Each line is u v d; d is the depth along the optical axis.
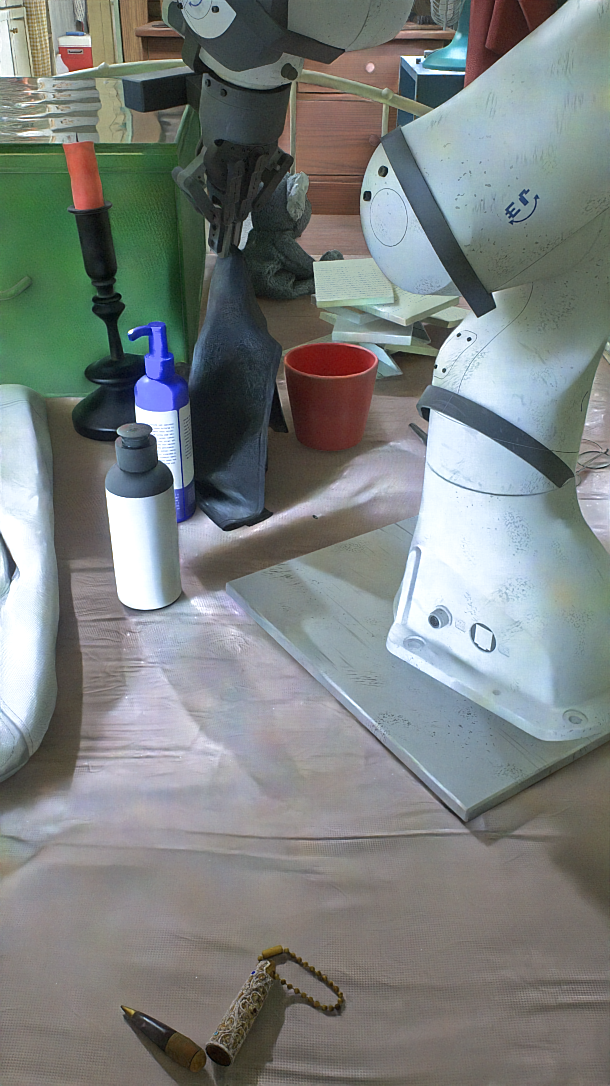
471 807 0.597
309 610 0.777
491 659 0.687
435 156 0.510
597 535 0.908
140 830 0.595
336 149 3.137
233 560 0.865
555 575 0.659
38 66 7.060
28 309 1.123
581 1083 0.463
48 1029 0.484
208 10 0.608
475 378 0.629
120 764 0.644
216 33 0.617
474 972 0.513
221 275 0.909
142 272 1.108
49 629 0.698
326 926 0.537
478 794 0.606
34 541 0.796
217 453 0.922
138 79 0.811
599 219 0.566
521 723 0.656
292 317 1.461
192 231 1.411
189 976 0.510
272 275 1.505
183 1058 0.462
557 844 0.588
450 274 0.532
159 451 0.874
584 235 0.563
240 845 0.586
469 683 0.685
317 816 0.606
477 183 0.506
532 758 0.634
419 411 0.698
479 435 0.640
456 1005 0.497
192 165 0.821
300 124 3.098
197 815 0.606
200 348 0.908
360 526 0.919
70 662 0.738
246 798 0.619
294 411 1.051
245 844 0.587
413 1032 0.484
